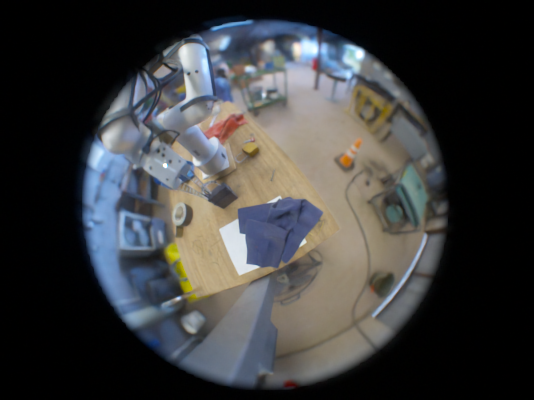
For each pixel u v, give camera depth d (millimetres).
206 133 496
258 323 95
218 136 472
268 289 202
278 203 323
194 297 752
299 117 1604
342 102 1686
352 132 1365
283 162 379
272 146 408
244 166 400
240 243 325
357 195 1094
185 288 786
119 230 549
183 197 416
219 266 314
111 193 661
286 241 291
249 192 367
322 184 1207
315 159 1311
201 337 749
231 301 987
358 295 754
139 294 557
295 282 617
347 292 808
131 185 1169
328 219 303
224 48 2719
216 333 78
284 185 354
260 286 226
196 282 306
